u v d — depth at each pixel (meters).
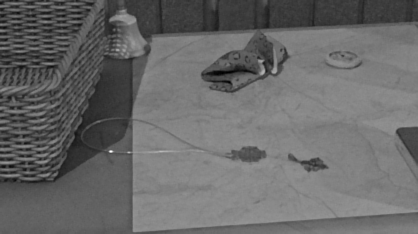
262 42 1.102
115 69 1.130
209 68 1.083
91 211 0.788
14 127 0.797
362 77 1.089
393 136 0.926
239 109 1.000
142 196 0.811
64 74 0.811
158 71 1.119
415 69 1.113
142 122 0.969
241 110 0.997
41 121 0.791
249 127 0.953
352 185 0.826
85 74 0.976
